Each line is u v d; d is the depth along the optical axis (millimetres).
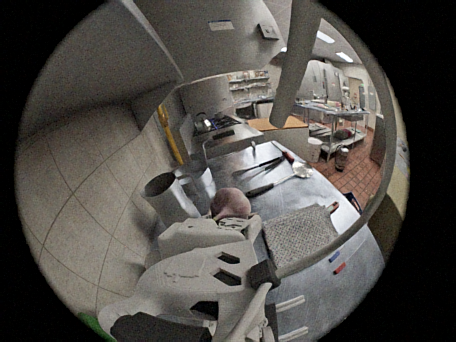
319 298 83
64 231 87
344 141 1478
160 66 221
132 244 280
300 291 131
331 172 1345
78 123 170
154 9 227
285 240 252
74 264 71
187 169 693
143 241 335
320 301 74
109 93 209
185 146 879
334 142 1525
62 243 69
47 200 65
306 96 3209
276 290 163
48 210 62
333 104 1357
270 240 265
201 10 310
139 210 381
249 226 94
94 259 131
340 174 1224
